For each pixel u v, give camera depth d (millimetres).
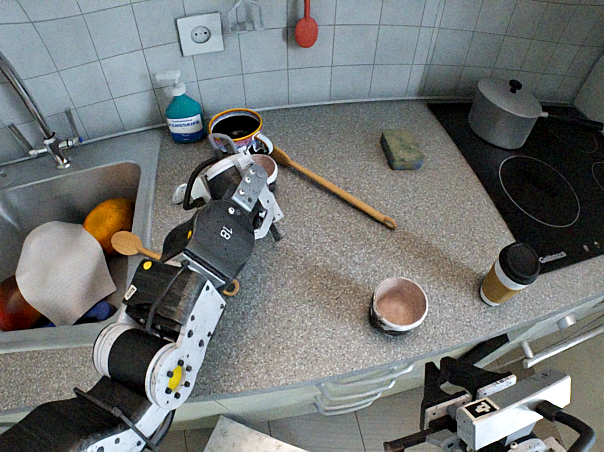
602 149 773
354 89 786
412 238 577
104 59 576
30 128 635
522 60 772
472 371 306
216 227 311
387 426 1188
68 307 574
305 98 782
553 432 1127
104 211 664
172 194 622
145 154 686
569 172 698
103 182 699
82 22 502
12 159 681
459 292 519
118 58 585
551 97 894
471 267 546
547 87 859
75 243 654
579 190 664
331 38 667
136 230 569
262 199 367
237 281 512
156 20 547
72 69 567
